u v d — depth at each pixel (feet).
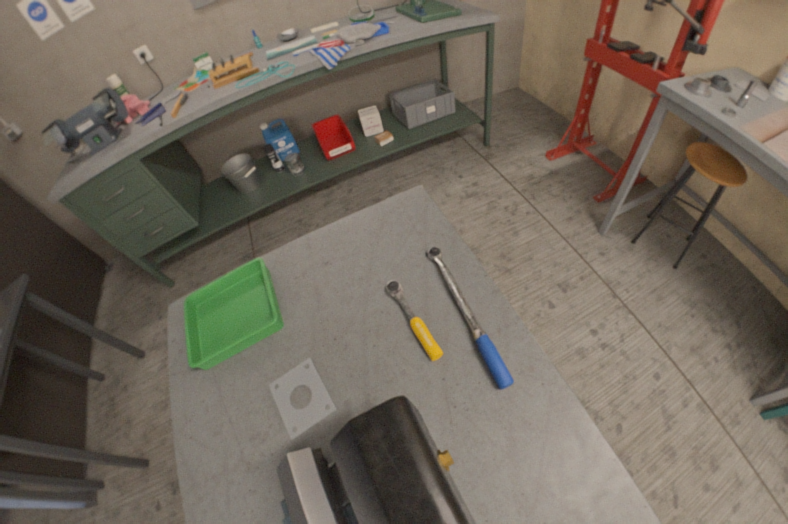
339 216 6.467
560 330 4.830
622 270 5.322
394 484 0.838
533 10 6.841
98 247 6.111
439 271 2.170
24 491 2.632
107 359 5.046
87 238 5.790
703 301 4.886
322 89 6.541
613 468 1.465
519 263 5.536
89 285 5.489
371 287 2.140
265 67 4.313
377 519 0.824
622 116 6.338
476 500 1.448
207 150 6.182
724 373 4.219
